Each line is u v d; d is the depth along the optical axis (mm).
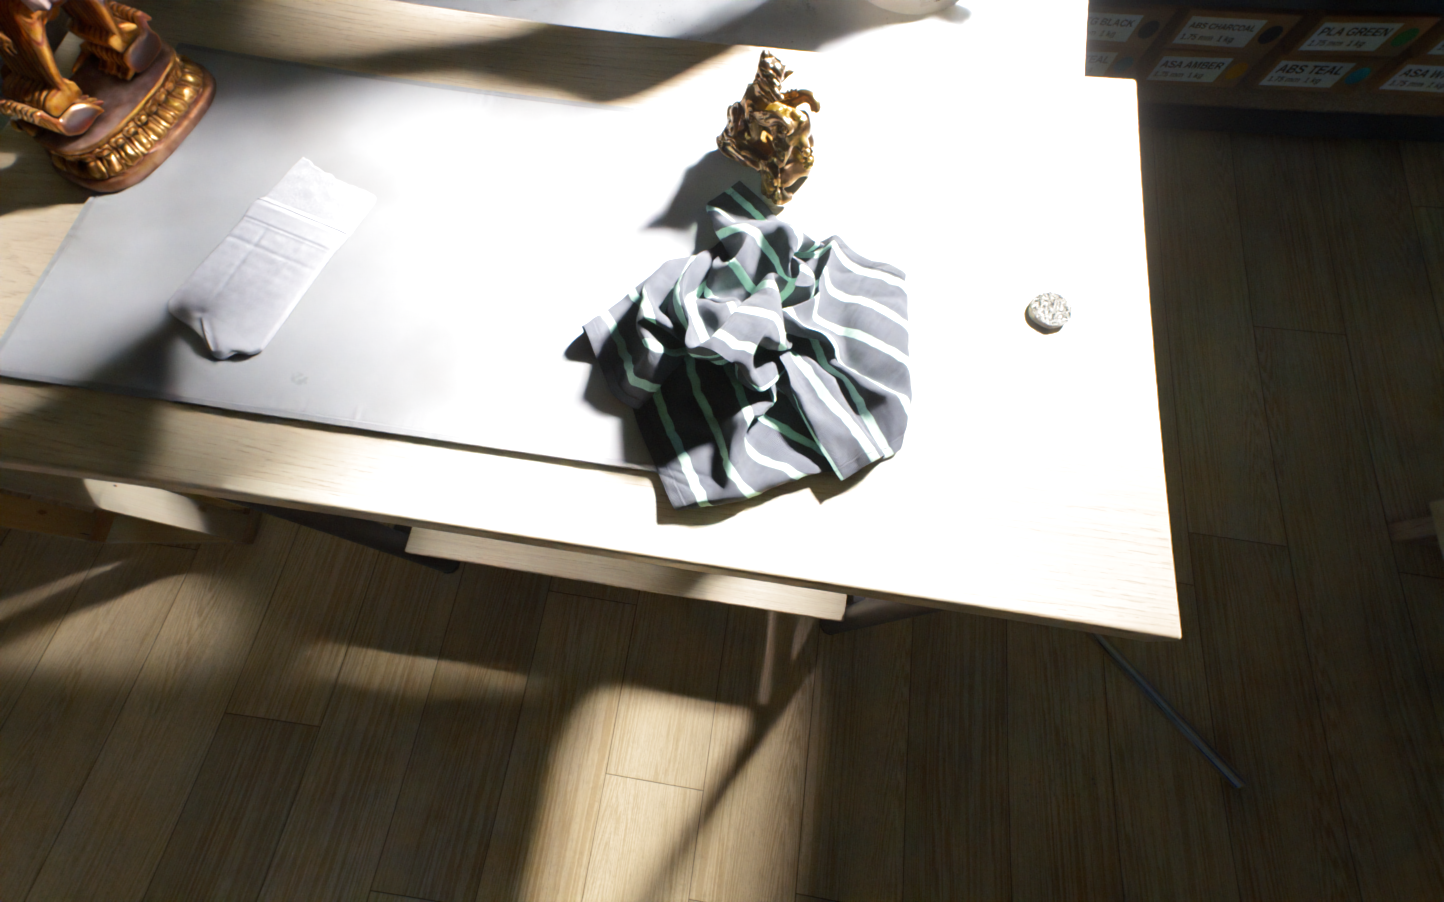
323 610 1130
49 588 1146
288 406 386
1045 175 449
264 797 1032
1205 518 1187
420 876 994
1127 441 381
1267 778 1044
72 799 1036
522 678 1091
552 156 451
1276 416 1255
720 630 1119
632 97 475
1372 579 1151
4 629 1123
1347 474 1216
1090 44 1333
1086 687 1087
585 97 475
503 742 1057
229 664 1101
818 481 373
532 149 453
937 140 460
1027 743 1057
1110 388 393
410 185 442
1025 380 395
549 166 448
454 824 1017
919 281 420
